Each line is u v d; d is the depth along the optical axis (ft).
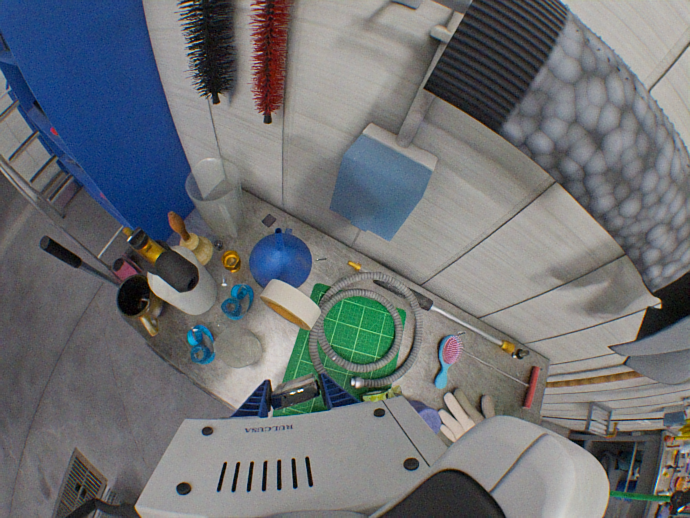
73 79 0.676
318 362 1.513
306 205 1.811
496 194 1.007
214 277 1.665
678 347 0.394
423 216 1.360
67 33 0.465
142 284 1.398
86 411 2.703
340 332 1.678
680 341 0.379
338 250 1.947
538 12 0.202
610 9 0.226
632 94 0.196
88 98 0.843
